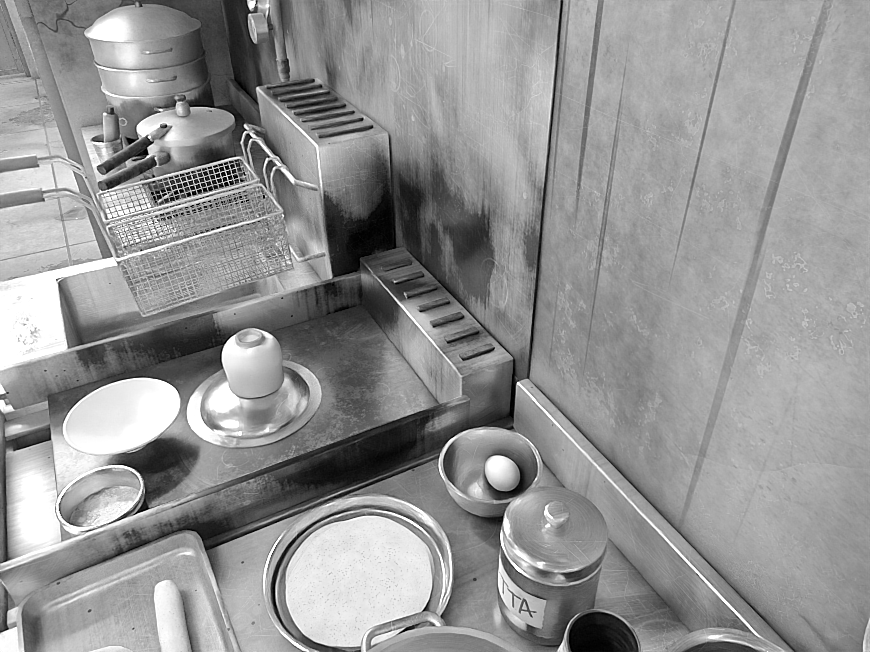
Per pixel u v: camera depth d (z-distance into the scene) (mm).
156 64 1745
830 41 474
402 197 1223
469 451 948
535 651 749
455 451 933
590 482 866
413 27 1004
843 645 615
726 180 584
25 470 1001
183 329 1147
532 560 683
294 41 1528
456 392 998
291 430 1022
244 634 768
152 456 985
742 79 543
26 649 736
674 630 767
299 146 1224
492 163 912
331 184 1179
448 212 1073
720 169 586
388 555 833
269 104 1331
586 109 719
